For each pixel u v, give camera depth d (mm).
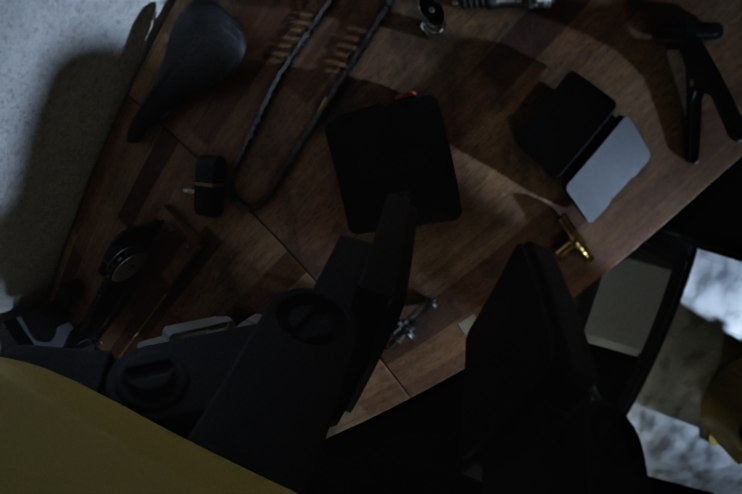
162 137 557
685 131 127
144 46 514
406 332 390
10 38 356
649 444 275
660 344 253
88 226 764
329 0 316
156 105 489
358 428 1455
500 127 271
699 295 194
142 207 643
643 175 177
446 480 1242
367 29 314
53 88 478
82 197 776
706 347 194
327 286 56
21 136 516
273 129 441
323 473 1671
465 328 374
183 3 431
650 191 176
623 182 189
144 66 520
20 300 950
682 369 227
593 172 202
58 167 641
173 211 593
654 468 268
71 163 657
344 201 382
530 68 222
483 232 326
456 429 1159
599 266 242
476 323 69
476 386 58
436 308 392
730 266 153
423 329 412
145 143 583
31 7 335
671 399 243
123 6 417
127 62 525
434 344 408
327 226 449
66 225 823
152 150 580
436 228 361
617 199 207
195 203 524
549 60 204
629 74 150
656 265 428
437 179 308
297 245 487
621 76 157
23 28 356
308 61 374
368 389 492
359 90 353
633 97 156
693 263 194
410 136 308
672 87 121
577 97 189
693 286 200
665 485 561
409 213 61
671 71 116
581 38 169
